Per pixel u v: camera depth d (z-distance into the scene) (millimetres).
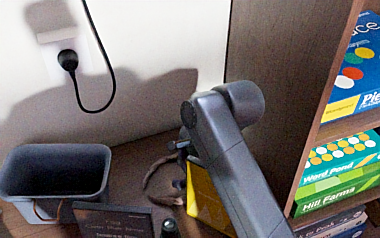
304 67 647
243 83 657
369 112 780
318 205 977
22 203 764
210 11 838
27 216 804
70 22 737
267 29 725
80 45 729
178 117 1027
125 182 909
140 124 992
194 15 829
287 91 717
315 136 701
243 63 858
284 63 701
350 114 770
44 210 790
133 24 789
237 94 632
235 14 833
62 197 717
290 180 800
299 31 634
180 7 803
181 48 875
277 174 849
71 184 875
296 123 717
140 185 903
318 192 956
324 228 1152
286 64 696
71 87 837
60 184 874
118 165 945
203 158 610
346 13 525
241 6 798
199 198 775
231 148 579
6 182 761
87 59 755
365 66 782
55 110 862
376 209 1293
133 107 943
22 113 836
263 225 532
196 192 767
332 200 990
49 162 825
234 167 564
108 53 813
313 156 972
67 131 917
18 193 799
